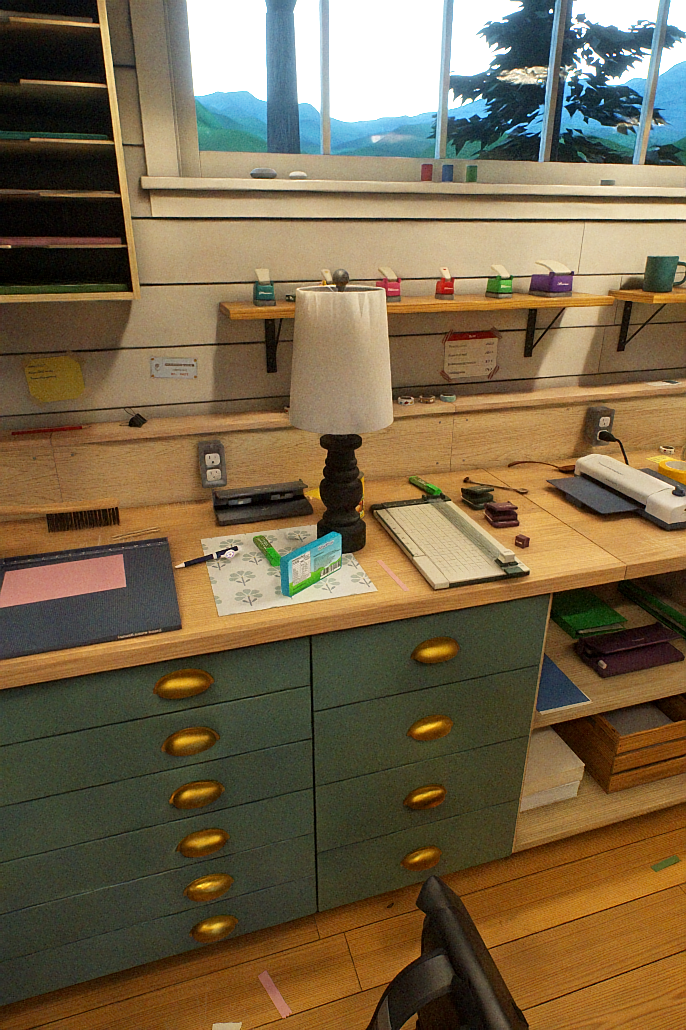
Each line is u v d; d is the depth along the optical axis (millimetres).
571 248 1741
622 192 1685
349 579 1228
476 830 1509
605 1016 1347
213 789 1207
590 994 1386
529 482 1706
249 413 1627
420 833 1453
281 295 1565
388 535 1409
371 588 1197
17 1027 1330
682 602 1922
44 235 1368
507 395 1802
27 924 1217
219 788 1218
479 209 1614
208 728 1163
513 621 1286
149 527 1449
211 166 1463
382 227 1573
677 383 1935
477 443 1774
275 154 1492
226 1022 1337
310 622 1112
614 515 1507
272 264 1531
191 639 1055
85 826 1169
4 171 1305
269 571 1258
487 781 1452
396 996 1034
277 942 1488
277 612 1125
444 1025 1077
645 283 1755
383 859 1450
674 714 1952
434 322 1707
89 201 1247
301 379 1170
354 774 1320
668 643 1715
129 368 1527
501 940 1492
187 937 1360
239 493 1454
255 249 1507
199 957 1458
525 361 1833
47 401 1500
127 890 1259
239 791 1246
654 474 1694
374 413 1177
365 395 1157
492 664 1315
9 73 1006
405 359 1723
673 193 1729
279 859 1351
